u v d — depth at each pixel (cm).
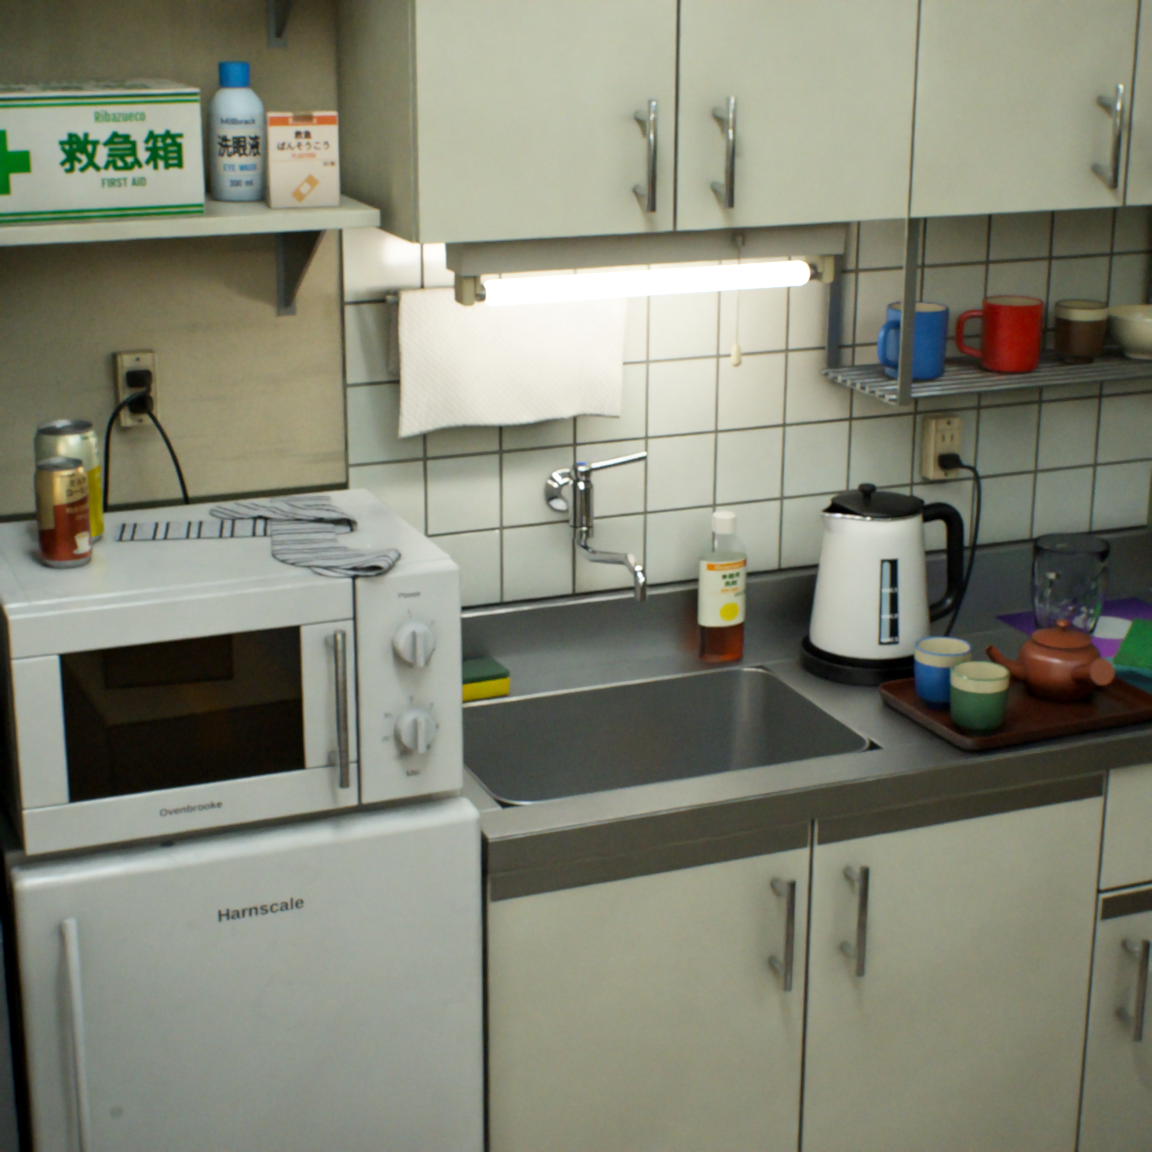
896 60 245.3
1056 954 265.7
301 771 218.1
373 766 221.0
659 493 281.8
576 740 274.9
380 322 260.9
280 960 221.1
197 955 217.4
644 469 280.4
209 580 212.9
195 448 257.1
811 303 282.8
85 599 207.8
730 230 249.4
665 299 274.6
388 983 226.8
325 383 261.0
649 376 276.7
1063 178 258.1
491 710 269.4
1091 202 260.6
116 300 248.7
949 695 264.5
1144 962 265.8
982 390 273.3
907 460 295.2
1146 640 291.1
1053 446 303.8
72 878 210.3
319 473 263.9
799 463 288.7
